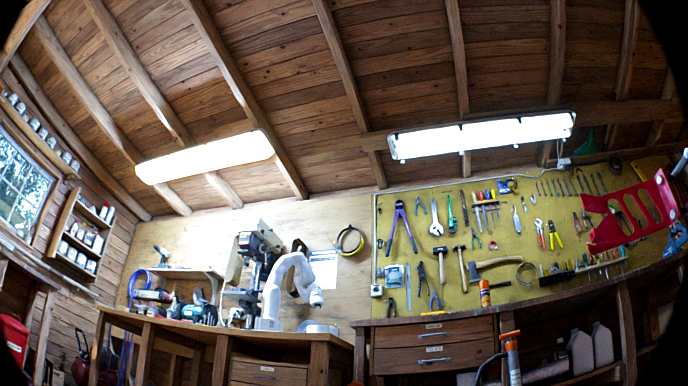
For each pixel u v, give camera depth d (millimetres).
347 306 2039
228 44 1748
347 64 1761
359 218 2389
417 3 1474
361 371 1338
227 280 2319
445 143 1940
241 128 2278
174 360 2155
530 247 1831
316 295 1781
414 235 2174
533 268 1749
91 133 2364
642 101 1423
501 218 2018
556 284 1628
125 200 2985
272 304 1667
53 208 2137
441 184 2326
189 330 1634
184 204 3074
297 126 2235
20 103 1649
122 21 1550
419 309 1879
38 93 1871
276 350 1890
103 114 2122
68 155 2240
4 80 1499
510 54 1611
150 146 2472
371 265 2153
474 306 1767
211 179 2562
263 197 2901
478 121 1763
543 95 1782
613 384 1135
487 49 1619
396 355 1340
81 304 2259
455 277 1915
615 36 1268
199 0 1479
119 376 2086
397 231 2233
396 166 2466
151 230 3076
